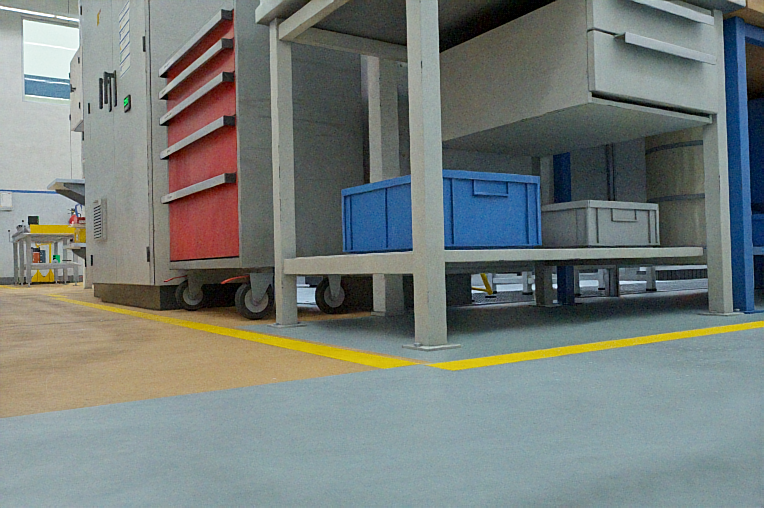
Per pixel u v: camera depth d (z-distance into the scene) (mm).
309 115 2073
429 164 1227
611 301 2471
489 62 1765
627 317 1780
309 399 788
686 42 1681
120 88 2982
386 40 1959
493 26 1866
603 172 2764
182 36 2693
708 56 1673
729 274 1774
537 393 789
